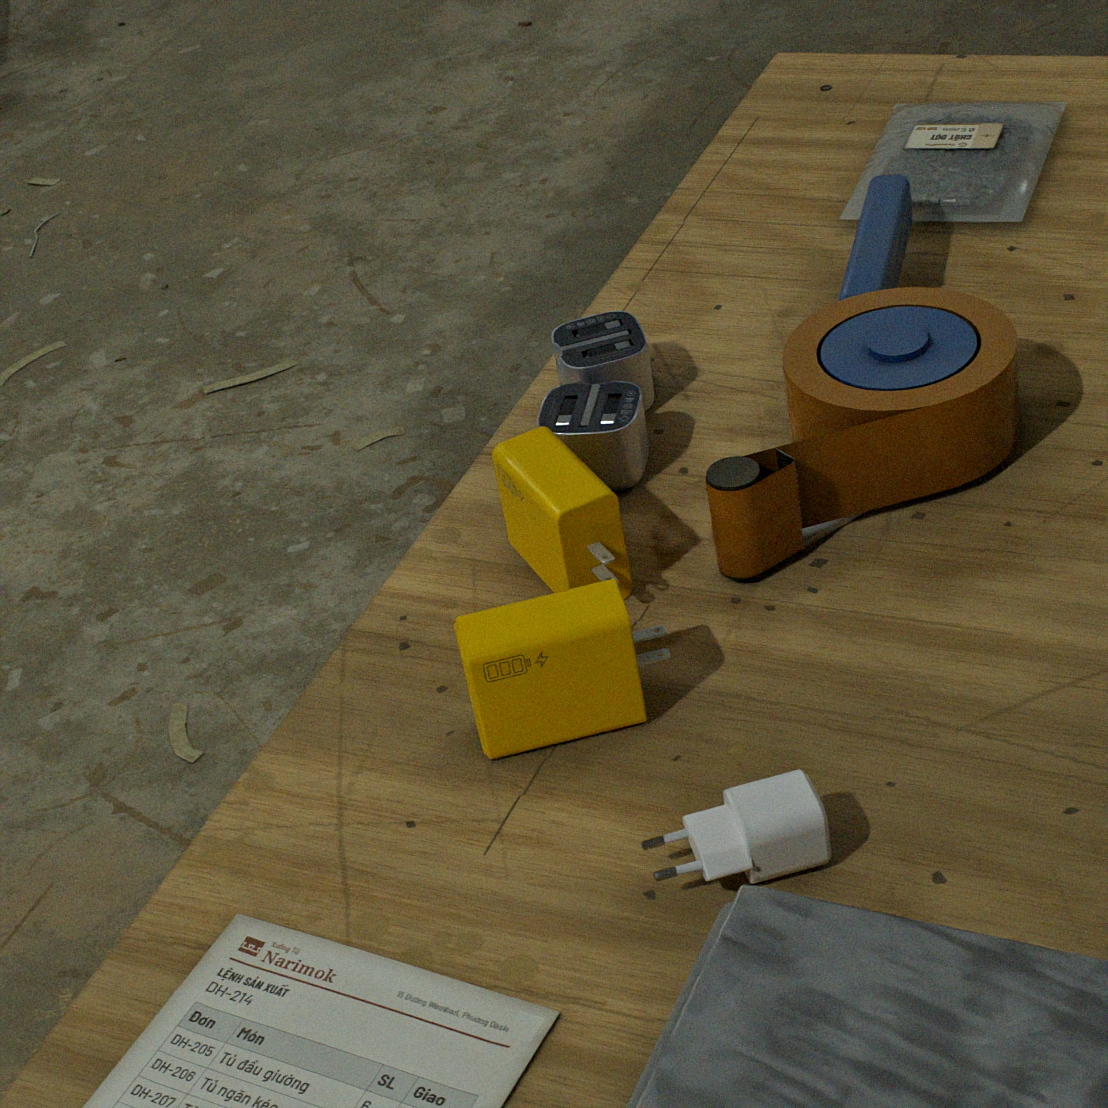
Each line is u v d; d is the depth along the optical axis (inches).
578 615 35.81
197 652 93.96
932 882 33.01
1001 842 33.43
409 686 38.91
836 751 35.64
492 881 34.63
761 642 38.17
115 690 92.84
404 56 141.04
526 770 36.58
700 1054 27.97
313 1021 32.92
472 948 33.56
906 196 46.58
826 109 54.07
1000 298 45.74
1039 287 45.81
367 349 112.11
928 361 40.44
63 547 102.32
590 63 135.14
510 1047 31.82
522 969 33.04
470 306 113.78
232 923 34.82
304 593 96.03
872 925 29.20
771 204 50.74
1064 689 35.90
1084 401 42.26
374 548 97.83
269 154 132.86
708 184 52.08
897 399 39.63
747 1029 28.17
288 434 106.85
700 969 29.80
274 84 141.10
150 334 117.40
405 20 145.71
